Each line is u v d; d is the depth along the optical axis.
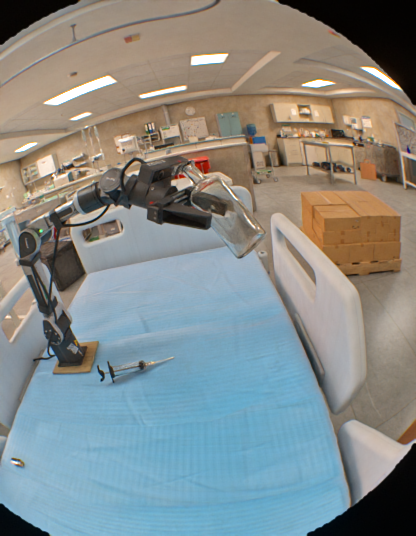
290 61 2.597
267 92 6.025
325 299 0.557
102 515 0.306
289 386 0.556
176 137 7.125
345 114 5.650
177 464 0.438
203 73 3.985
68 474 0.419
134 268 1.311
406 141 3.195
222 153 3.352
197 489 0.372
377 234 1.650
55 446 0.498
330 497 0.232
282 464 0.377
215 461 0.430
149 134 6.841
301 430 0.437
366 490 0.164
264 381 0.589
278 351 0.664
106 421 0.570
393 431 0.643
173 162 0.464
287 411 0.492
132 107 6.186
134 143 3.507
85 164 7.452
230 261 1.162
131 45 1.766
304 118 6.533
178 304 0.967
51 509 0.286
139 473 0.427
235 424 0.502
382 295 1.535
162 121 6.908
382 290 1.580
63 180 3.797
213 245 1.372
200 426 0.521
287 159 6.757
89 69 2.159
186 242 1.368
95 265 1.438
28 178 7.623
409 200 3.137
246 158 3.366
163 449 0.481
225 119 6.441
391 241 1.625
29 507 0.258
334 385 0.512
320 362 0.613
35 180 7.681
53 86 2.258
